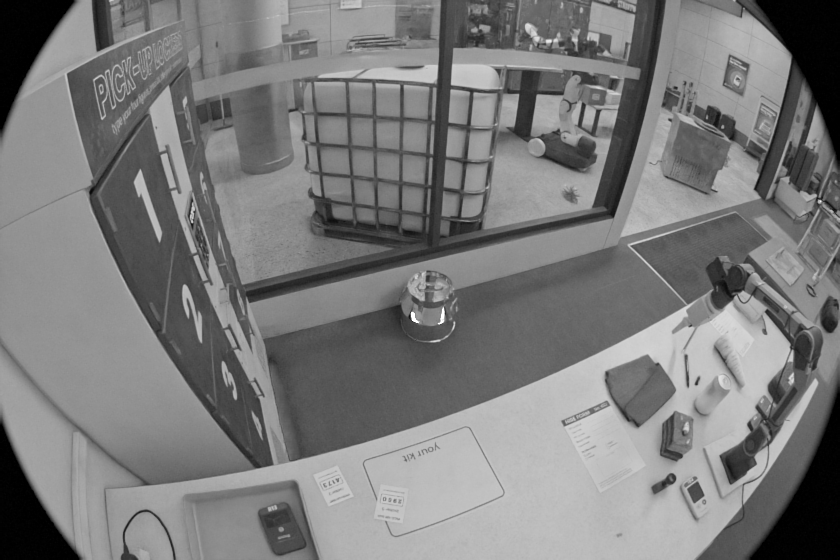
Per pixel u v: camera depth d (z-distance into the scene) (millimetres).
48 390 501
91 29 778
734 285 716
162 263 620
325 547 618
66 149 312
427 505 700
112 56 389
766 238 3244
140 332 532
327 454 776
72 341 474
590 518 656
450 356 2105
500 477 746
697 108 6924
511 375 2016
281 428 1738
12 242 325
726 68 5623
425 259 2224
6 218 301
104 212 393
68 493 452
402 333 2215
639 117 2136
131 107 499
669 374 927
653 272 2675
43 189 320
